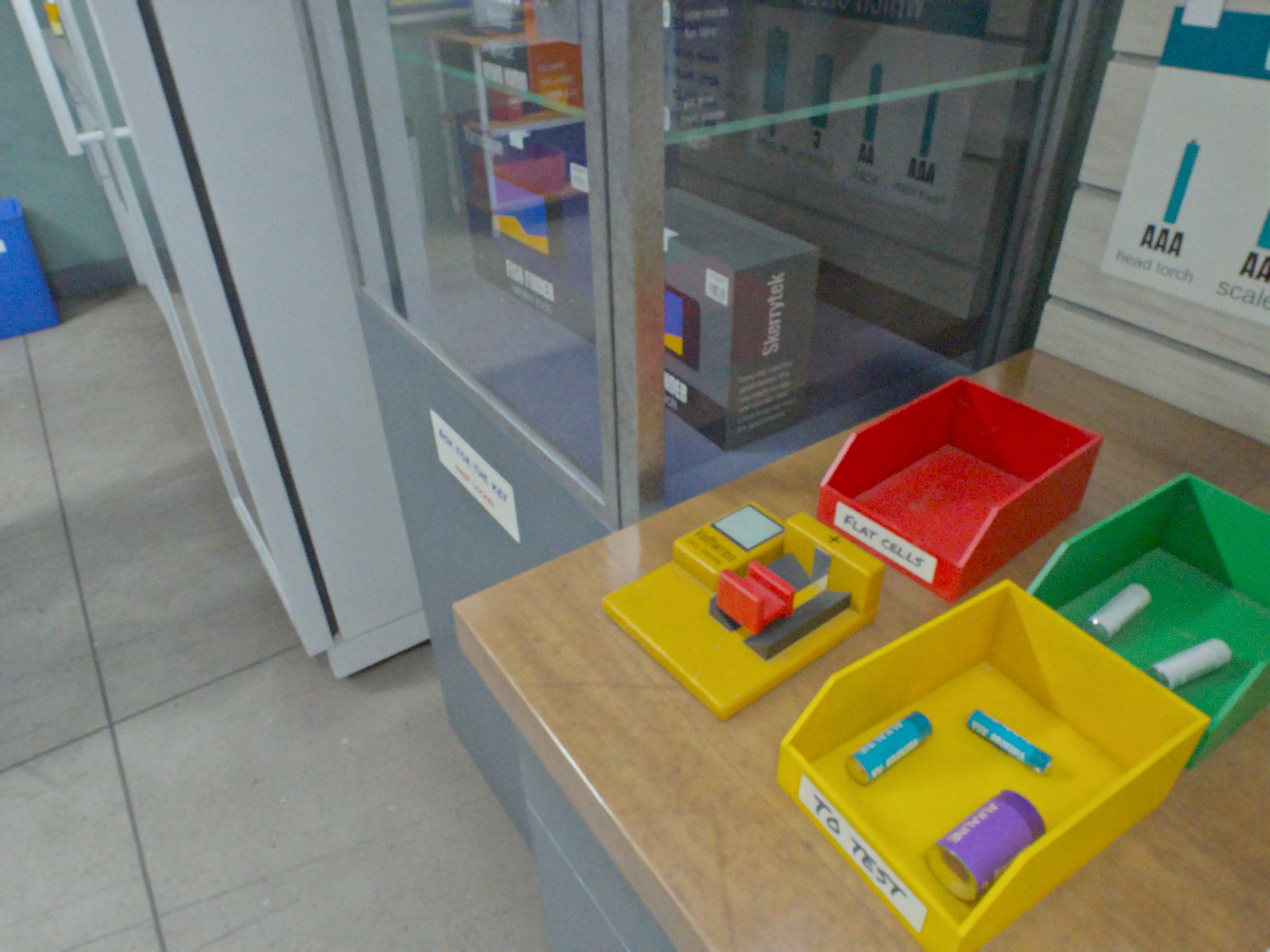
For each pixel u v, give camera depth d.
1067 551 0.479
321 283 1.259
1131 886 0.377
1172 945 0.355
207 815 1.429
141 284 3.349
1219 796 0.412
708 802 0.416
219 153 1.104
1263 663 0.402
